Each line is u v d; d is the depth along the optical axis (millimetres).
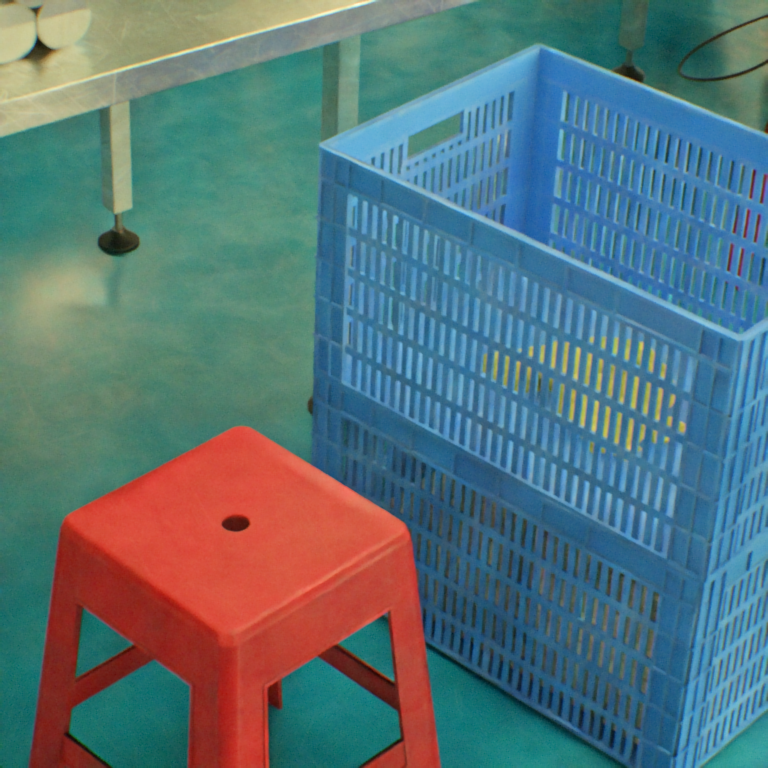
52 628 2334
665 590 2465
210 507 2292
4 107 2391
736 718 2669
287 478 2342
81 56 2491
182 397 3282
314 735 2668
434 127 4083
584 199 2883
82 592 2272
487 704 2729
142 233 3698
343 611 2237
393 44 4390
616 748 2635
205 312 3491
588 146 2841
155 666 2763
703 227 2760
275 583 2187
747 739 2693
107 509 2279
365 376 2684
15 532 2985
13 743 2633
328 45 2932
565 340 2417
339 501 2308
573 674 2639
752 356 2267
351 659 2509
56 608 2317
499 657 2725
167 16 2595
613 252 3710
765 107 4216
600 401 2417
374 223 2710
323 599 2206
